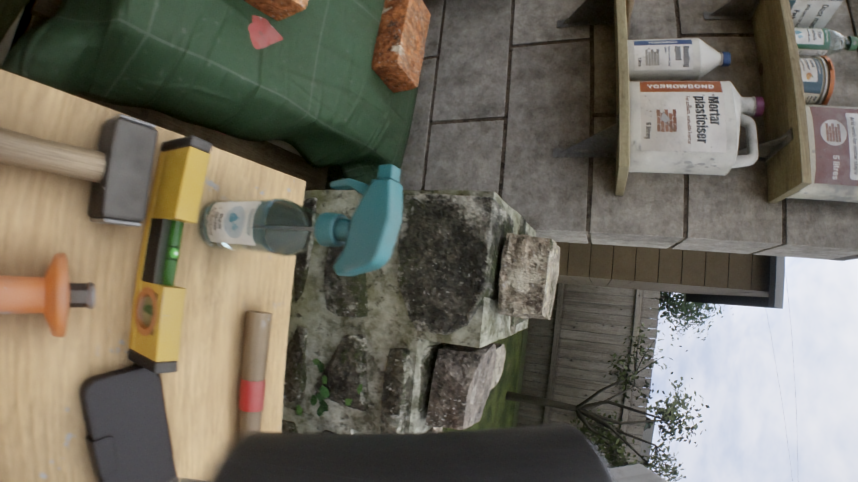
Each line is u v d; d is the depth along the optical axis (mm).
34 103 237
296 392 659
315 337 670
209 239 397
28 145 219
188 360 396
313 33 650
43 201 254
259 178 479
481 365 656
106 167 275
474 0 1066
